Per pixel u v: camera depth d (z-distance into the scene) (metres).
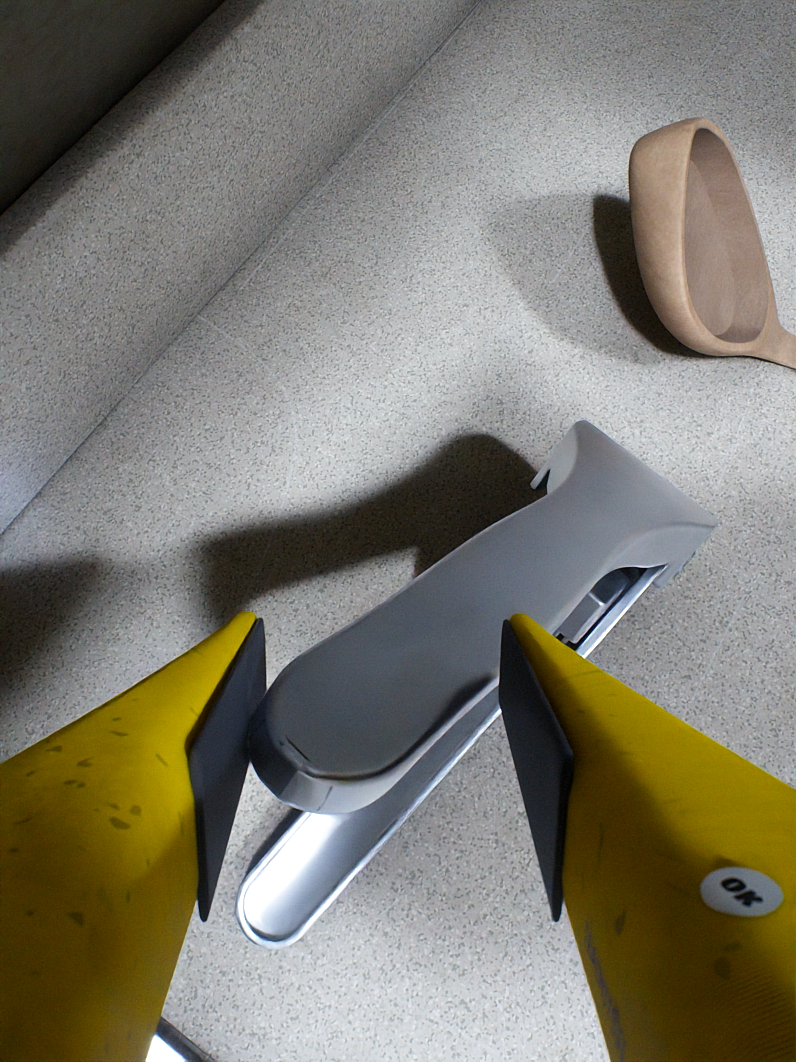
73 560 0.298
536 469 0.306
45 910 0.061
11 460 0.284
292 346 0.328
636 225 0.261
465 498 0.302
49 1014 0.054
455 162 0.360
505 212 0.349
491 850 0.259
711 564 0.291
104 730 0.089
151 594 0.293
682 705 0.273
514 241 0.344
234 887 0.257
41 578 0.296
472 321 0.330
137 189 0.266
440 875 0.257
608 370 0.320
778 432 0.308
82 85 0.245
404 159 0.361
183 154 0.276
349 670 0.125
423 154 0.362
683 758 0.085
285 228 0.350
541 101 0.371
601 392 0.317
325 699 0.119
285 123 0.315
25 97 0.231
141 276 0.291
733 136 0.361
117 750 0.085
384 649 0.132
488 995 0.244
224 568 0.295
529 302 0.332
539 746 0.102
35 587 0.295
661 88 0.372
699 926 0.061
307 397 0.320
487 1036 0.241
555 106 0.370
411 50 0.365
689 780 0.080
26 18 0.218
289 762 0.110
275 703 0.115
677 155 0.246
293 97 0.310
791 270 0.335
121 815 0.075
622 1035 0.069
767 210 0.346
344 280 0.339
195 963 0.250
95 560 0.298
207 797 0.092
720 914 0.061
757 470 0.303
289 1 0.280
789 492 0.300
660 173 0.250
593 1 0.394
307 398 0.319
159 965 0.076
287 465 0.309
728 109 0.367
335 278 0.339
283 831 0.263
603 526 0.195
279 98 0.304
